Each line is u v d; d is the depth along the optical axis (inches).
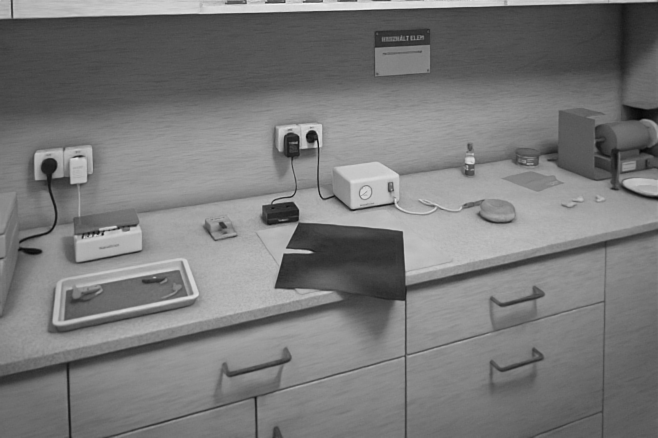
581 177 75.04
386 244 55.80
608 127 77.36
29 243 57.12
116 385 42.29
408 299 51.07
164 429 43.71
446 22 78.31
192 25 65.93
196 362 44.38
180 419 44.13
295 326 47.25
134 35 63.68
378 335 50.12
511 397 55.80
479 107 80.90
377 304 49.95
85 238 53.12
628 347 61.27
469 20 79.65
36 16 48.92
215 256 54.02
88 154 61.01
